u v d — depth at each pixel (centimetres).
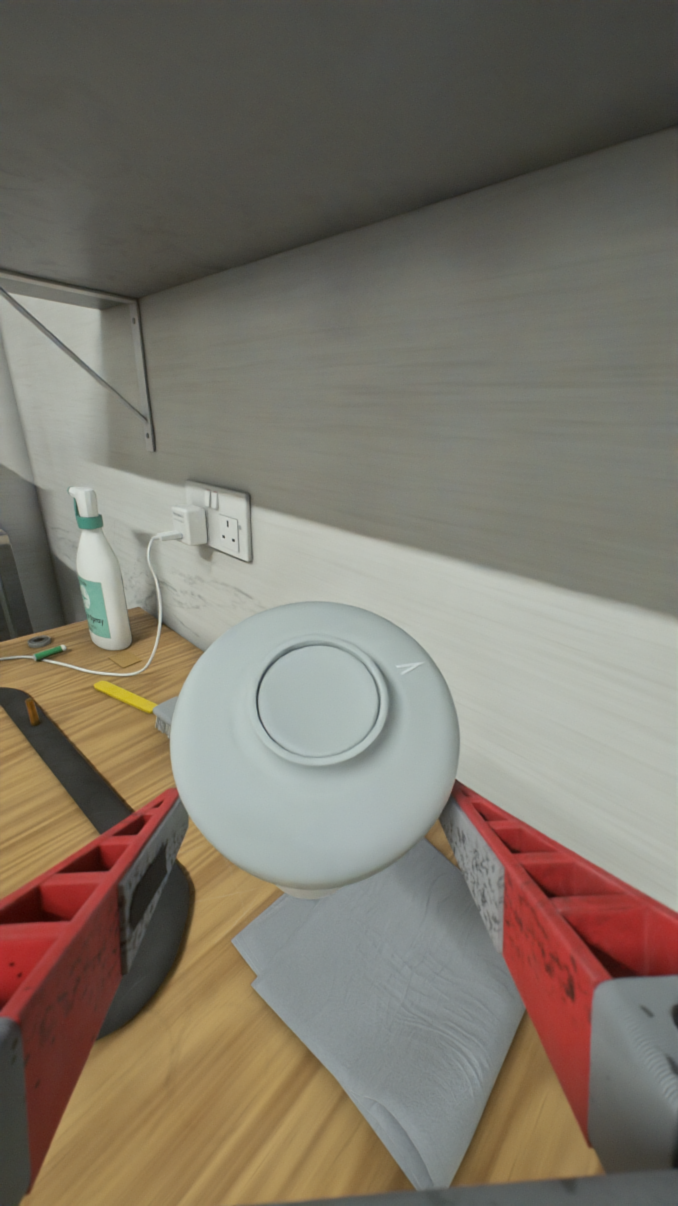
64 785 44.2
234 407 50.7
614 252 24.0
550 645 32.0
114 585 66.5
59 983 5.7
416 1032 26.9
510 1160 23.4
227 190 29.2
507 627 34.0
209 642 70.7
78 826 40.8
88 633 75.5
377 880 36.4
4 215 34.8
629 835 31.6
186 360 55.0
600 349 25.5
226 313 47.5
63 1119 24.1
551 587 30.9
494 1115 24.9
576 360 26.5
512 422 29.9
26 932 6.2
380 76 18.9
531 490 30.2
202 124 22.6
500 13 15.8
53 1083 5.5
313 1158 23.2
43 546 126.9
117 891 7.4
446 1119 22.5
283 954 31.2
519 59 17.7
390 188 28.0
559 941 6.0
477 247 28.7
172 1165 22.8
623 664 29.0
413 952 31.7
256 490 51.8
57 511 112.1
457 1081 23.9
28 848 38.5
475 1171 23.0
